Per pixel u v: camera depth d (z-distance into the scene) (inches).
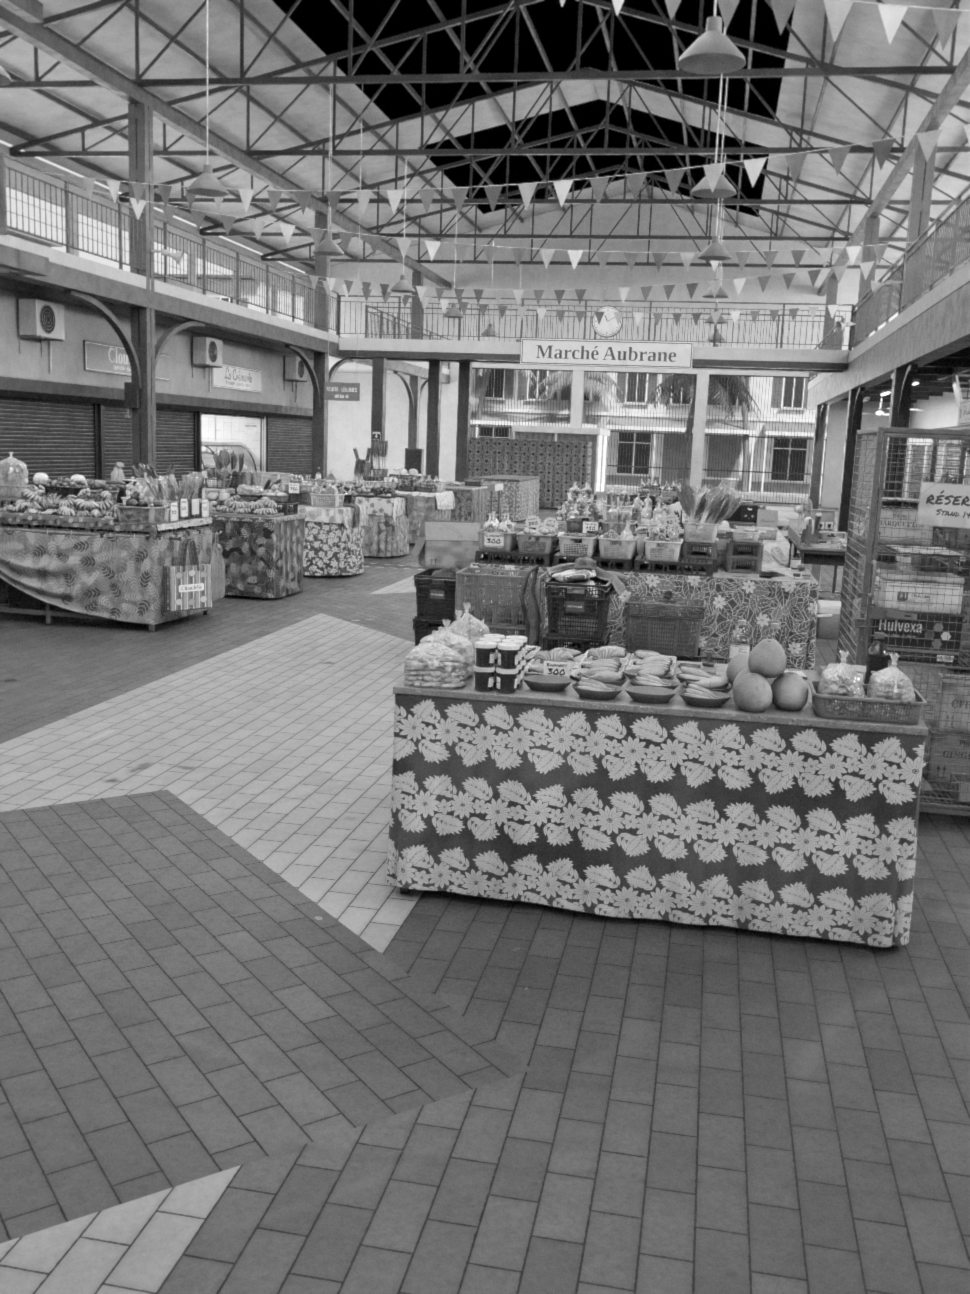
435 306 1664.61
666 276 1599.39
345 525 582.82
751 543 360.00
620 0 358.39
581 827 176.46
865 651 228.27
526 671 191.64
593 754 174.52
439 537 392.72
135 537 407.89
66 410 782.44
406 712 178.73
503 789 177.51
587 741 174.35
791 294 1573.17
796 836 170.26
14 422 726.27
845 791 168.13
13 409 724.32
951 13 359.72
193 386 960.19
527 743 175.67
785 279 834.90
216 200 614.01
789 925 172.25
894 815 167.13
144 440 804.45
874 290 799.41
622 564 367.44
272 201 599.91
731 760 170.65
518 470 1313.23
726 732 169.93
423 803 180.04
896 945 170.57
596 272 1615.77
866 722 166.73
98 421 821.08
